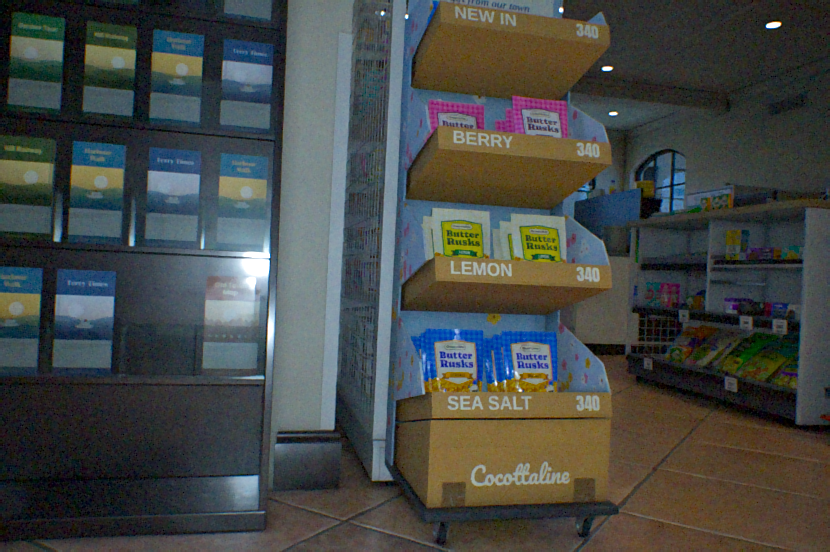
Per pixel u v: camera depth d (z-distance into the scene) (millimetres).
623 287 5007
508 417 1304
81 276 1317
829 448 2285
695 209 3419
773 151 8227
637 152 11183
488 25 1369
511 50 1447
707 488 1761
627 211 5313
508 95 1639
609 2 6246
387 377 1666
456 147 1325
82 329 1316
